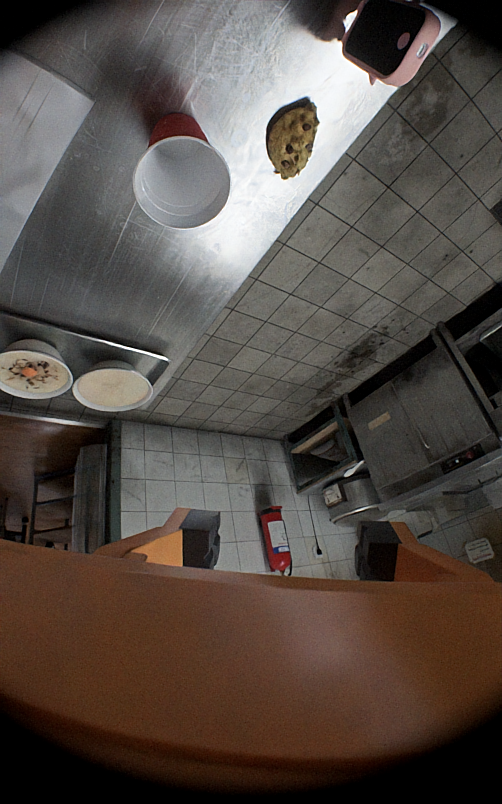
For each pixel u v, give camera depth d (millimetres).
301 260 1533
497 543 2091
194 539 104
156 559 96
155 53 281
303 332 1937
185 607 58
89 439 2483
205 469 2499
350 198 1325
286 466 2960
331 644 50
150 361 631
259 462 2817
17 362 504
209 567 104
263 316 1778
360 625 54
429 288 1821
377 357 2276
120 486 2082
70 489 3013
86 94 291
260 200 422
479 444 1774
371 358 2273
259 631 53
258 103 333
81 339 556
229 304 1670
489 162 1265
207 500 2373
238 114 338
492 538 2122
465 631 51
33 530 2587
